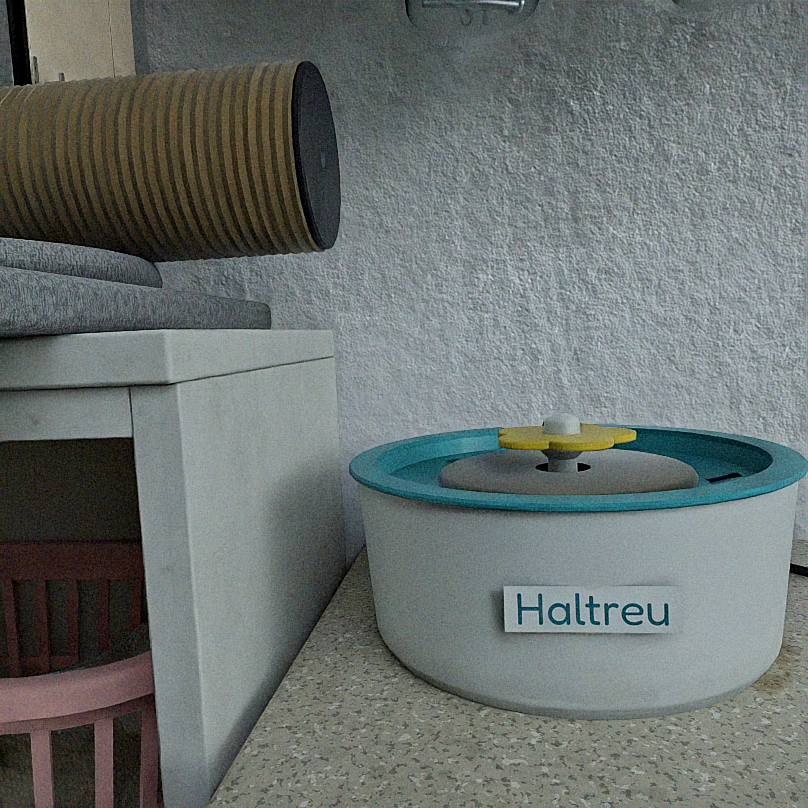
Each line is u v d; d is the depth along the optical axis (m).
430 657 0.281
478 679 0.267
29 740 0.346
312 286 0.481
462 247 0.465
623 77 0.442
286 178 0.310
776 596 0.274
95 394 0.241
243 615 0.288
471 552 0.258
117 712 0.297
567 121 0.449
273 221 0.324
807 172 0.434
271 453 0.331
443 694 0.281
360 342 0.480
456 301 0.469
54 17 1.581
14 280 0.204
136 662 0.293
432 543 0.268
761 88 0.432
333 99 0.466
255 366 0.314
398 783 0.227
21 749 0.342
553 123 0.450
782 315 0.444
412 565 0.279
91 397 0.241
